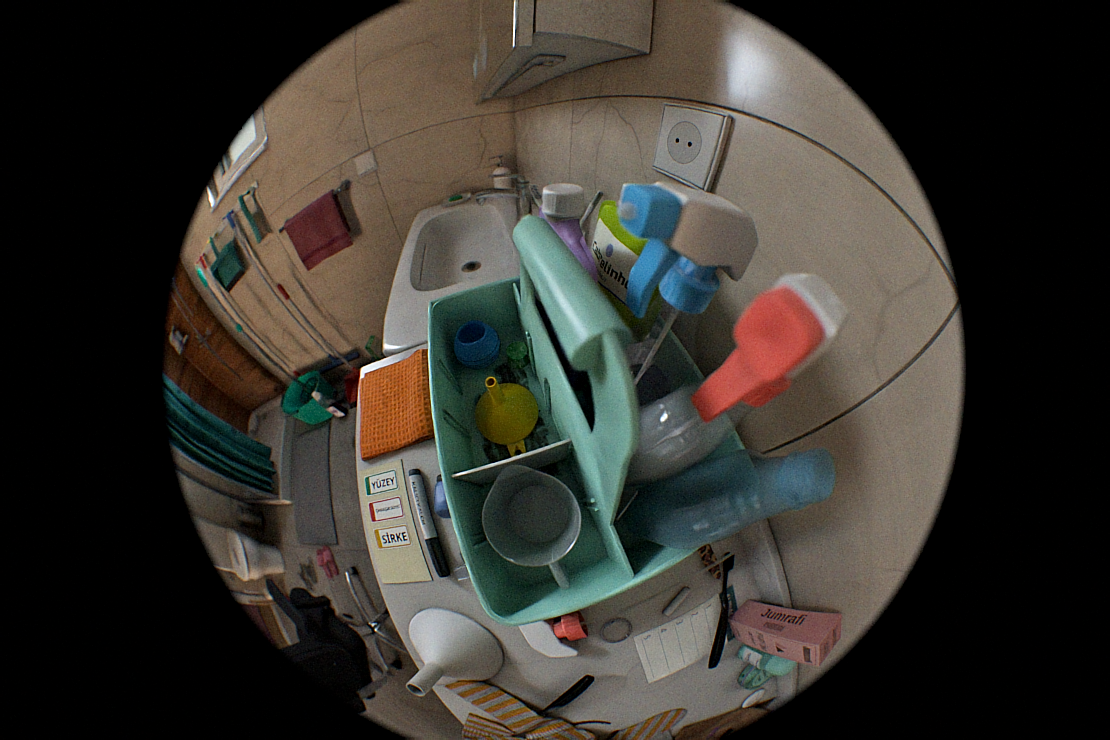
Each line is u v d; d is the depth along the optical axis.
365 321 1.060
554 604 0.128
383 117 0.350
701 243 0.083
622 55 0.110
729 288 0.194
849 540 0.063
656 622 0.159
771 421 0.178
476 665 0.103
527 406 0.284
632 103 0.171
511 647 0.141
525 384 0.323
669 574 0.195
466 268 0.673
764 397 0.085
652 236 0.077
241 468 0.358
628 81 0.148
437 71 0.283
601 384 0.090
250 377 0.703
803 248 0.104
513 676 0.112
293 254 0.529
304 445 0.941
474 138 0.599
